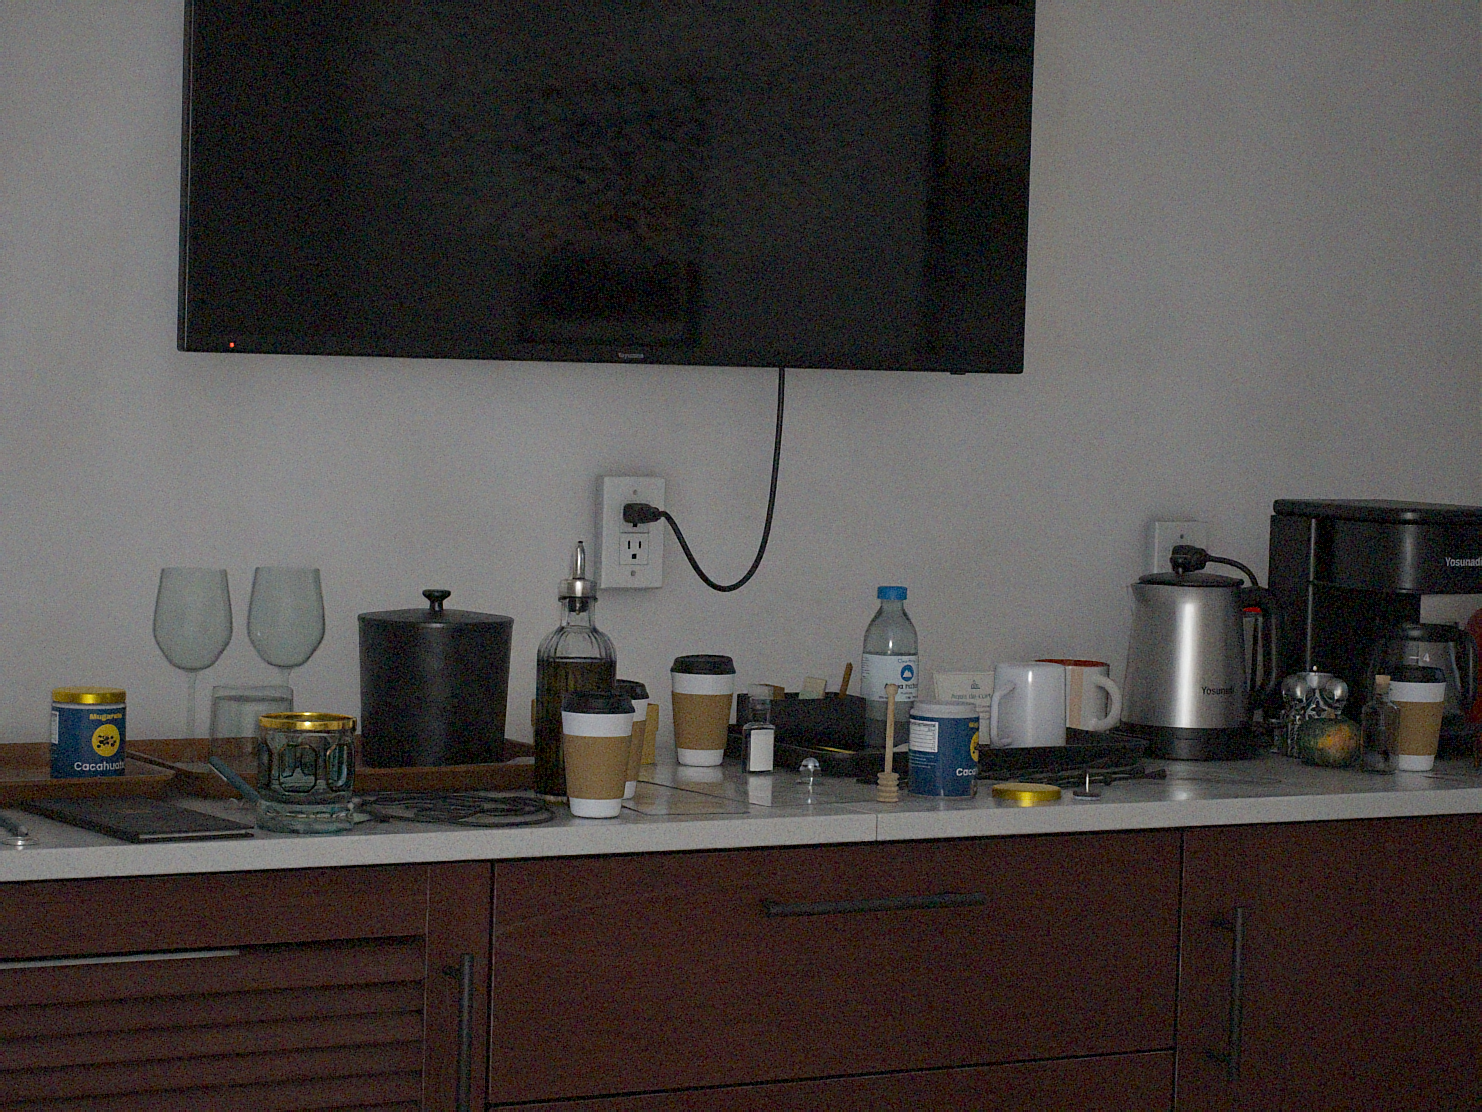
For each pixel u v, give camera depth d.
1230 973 3.673
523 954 3.284
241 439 3.722
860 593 4.092
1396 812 3.747
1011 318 4.078
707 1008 3.380
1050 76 4.176
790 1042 3.426
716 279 3.893
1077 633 4.239
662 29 3.844
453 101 3.732
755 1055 3.408
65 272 3.622
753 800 3.510
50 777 3.380
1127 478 4.261
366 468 3.792
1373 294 4.421
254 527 3.735
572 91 3.797
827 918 3.438
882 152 3.984
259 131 3.632
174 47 3.663
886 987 3.474
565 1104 3.314
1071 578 4.230
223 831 3.148
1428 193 4.453
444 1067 3.253
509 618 3.675
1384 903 3.764
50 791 3.315
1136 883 3.610
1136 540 4.272
